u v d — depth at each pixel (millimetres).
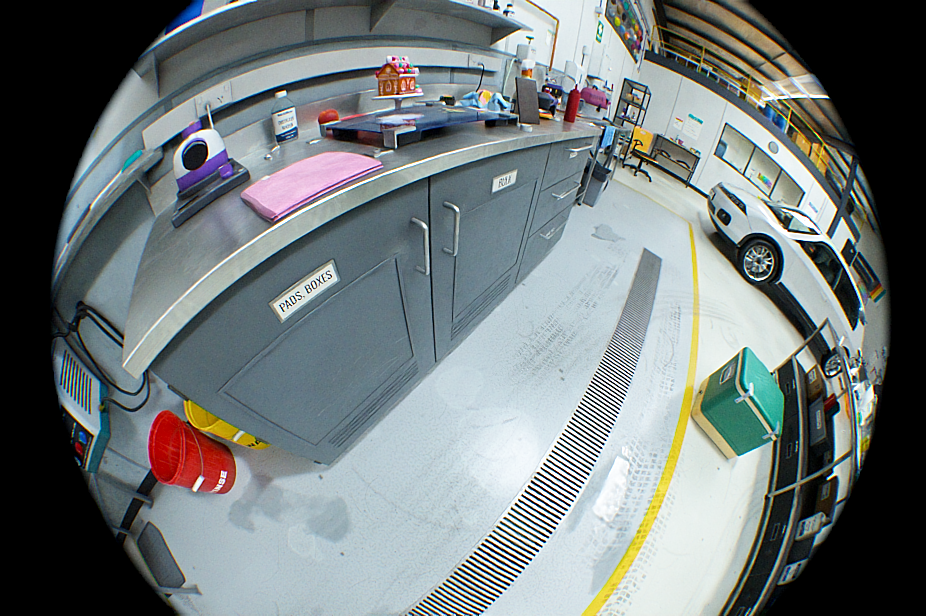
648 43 2642
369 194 338
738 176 3208
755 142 2306
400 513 742
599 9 1031
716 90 2251
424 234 493
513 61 1110
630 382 1147
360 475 812
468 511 772
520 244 1079
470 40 818
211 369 263
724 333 1426
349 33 462
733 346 1350
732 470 775
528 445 947
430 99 948
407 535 691
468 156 455
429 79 867
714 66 1814
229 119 387
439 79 903
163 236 248
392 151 409
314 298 396
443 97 864
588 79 1922
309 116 611
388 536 678
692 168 4008
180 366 207
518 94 642
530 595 545
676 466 855
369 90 710
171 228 264
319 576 505
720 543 506
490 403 1053
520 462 902
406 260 553
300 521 640
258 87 375
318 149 446
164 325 153
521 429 989
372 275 491
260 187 299
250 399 356
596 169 2206
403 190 428
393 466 854
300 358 433
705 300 1639
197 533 383
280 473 744
